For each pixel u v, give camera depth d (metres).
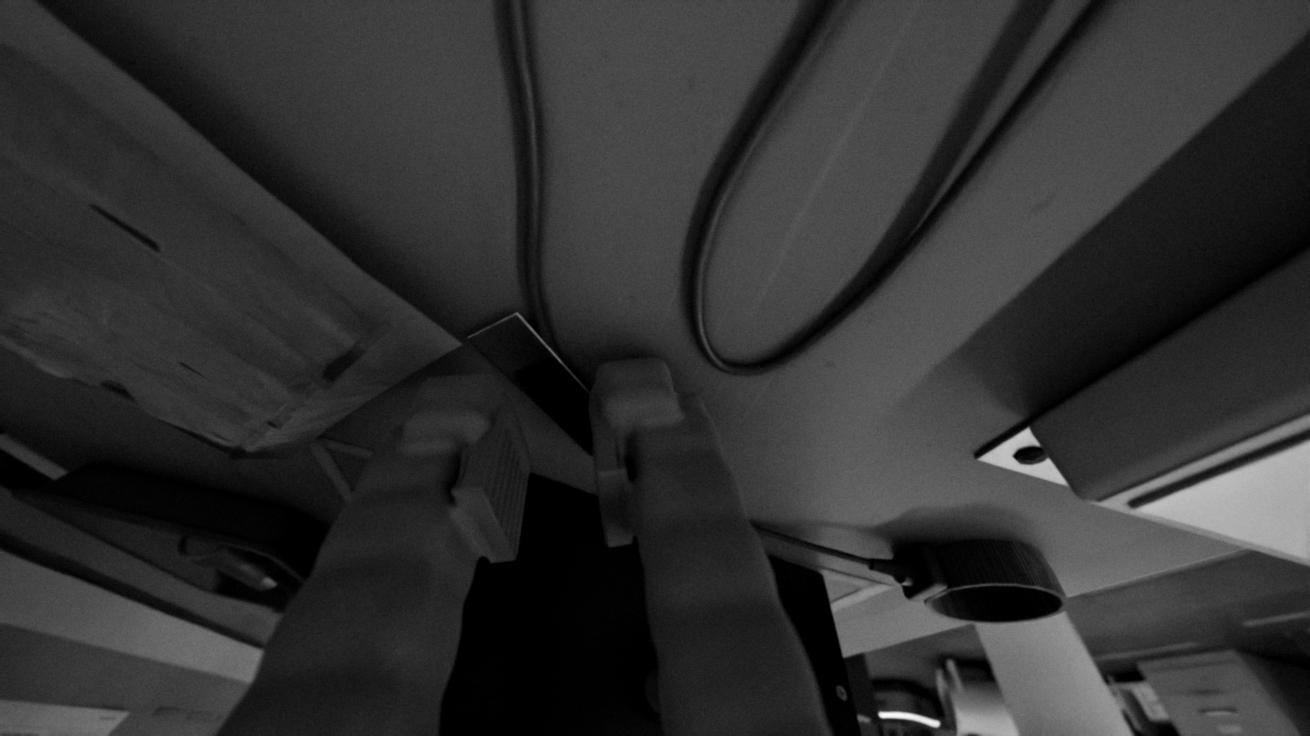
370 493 0.100
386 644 0.074
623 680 0.156
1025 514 0.167
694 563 0.084
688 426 0.116
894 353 0.121
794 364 0.130
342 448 0.219
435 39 0.083
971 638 2.389
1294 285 0.082
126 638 0.411
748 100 0.082
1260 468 0.087
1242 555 1.418
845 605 0.268
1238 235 0.086
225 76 0.094
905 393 0.131
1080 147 0.080
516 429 0.129
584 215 0.105
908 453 0.152
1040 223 0.090
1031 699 1.527
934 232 0.095
